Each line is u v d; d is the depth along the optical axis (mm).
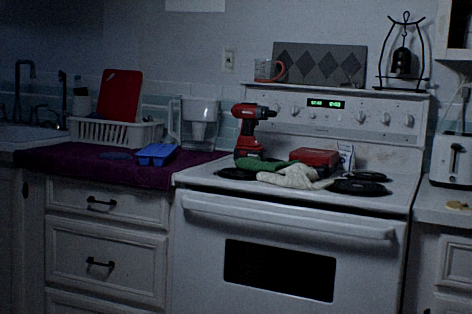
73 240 2123
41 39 2796
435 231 1652
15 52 2865
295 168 1798
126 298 2058
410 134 2140
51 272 2175
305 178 1771
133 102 2536
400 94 2102
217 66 2474
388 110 2166
